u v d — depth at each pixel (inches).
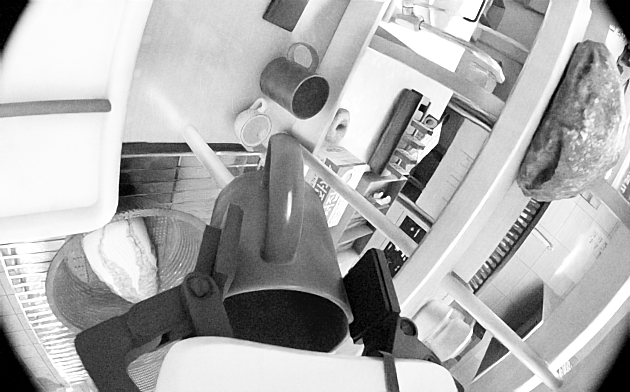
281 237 4.77
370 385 2.89
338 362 3.00
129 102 14.62
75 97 7.37
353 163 29.28
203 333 3.11
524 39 84.65
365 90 28.80
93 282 21.59
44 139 7.16
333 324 6.50
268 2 16.55
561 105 6.53
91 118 8.25
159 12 12.60
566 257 85.32
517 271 99.75
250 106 21.11
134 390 2.33
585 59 6.32
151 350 3.19
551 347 15.69
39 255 18.34
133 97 14.63
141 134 16.40
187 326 3.53
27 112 5.70
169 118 17.21
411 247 17.78
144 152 19.46
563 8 4.66
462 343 21.65
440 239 7.79
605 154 6.21
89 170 9.22
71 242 13.95
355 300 5.71
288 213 4.70
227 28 16.04
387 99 32.34
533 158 8.64
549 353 15.26
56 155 7.83
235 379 2.37
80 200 9.51
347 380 2.84
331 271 5.66
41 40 5.34
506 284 102.88
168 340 3.41
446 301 92.87
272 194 4.73
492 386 20.19
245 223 6.00
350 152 31.49
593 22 9.20
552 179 8.21
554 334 16.86
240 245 5.48
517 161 8.30
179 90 16.54
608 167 6.86
